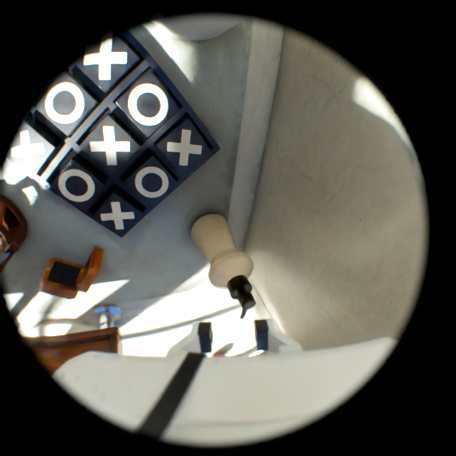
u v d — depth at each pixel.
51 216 0.261
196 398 0.076
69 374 0.086
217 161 0.295
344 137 0.174
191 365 0.093
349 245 0.186
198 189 0.312
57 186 0.205
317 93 0.193
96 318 0.405
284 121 0.254
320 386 0.072
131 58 0.160
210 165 0.295
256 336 0.131
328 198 0.205
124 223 0.259
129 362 0.098
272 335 0.124
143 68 0.181
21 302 0.325
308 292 0.250
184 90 0.227
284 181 0.273
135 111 0.190
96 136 0.191
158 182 0.242
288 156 0.258
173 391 0.075
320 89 0.188
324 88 0.183
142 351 0.562
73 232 0.286
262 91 0.255
